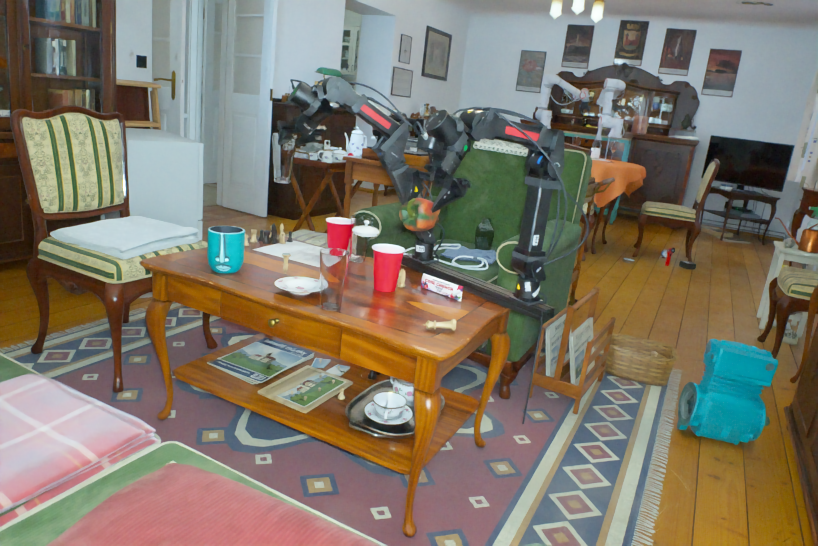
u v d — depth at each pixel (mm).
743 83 6789
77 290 1960
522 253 1567
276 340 2094
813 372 1983
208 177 6378
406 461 1484
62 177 2068
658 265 4865
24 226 3023
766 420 2067
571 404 2246
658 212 4945
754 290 4388
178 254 1792
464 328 1443
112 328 1900
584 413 2186
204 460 951
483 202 2766
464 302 1640
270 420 1908
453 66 8051
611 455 1921
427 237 1856
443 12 7438
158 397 1965
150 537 601
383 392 1703
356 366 1988
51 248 2001
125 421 1006
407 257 1936
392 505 1565
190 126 6064
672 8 6481
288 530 648
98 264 1890
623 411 2233
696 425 2070
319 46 5414
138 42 3769
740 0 5705
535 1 7058
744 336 3294
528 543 1475
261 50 4691
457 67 8170
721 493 1782
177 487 711
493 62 8140
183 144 2772
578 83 7309
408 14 6688
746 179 6550
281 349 2025
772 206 6388
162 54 3942
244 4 4707
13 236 2979
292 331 1511
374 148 1766
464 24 8062
